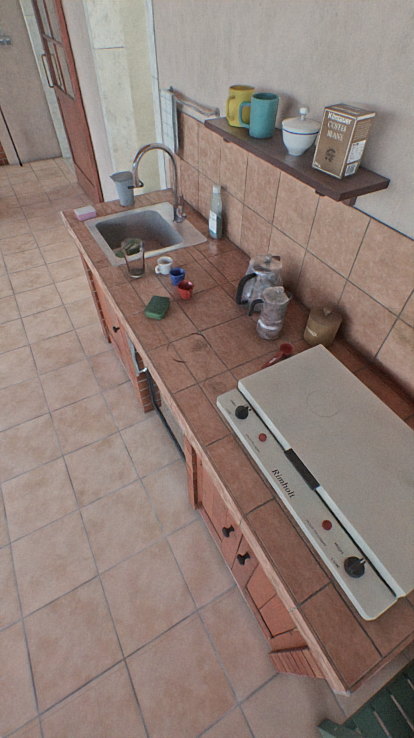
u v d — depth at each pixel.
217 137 1.414
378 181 0.844
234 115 1.095
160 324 1.238
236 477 0.870
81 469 1.821
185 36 1.371
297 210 1.163
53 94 4.217
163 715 1.226
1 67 3.921
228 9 1.120
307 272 1.232
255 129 1.033
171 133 1.635
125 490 1.750
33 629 1.382
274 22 0.984
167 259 1.433
